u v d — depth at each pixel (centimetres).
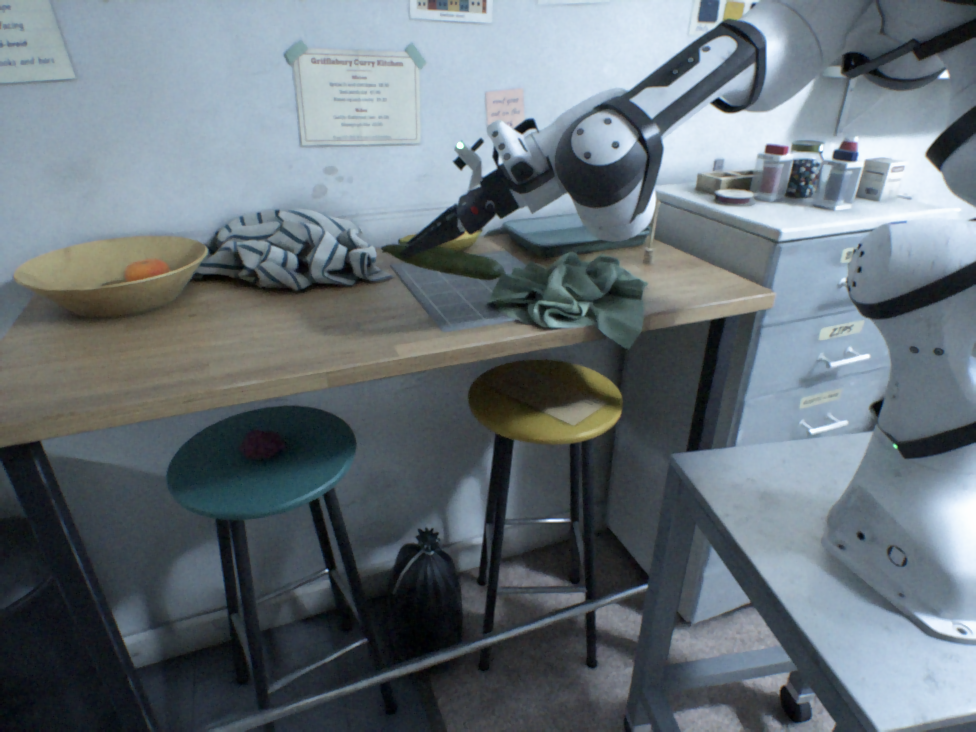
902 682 57.9
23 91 87.0
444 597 125.7
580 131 63.0
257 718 99.0
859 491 70.5
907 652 60.7
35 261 89.0
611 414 111.4
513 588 127.9
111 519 120.3
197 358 74.5
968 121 59.5
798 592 67.4
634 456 152.8
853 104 143.5
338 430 106.8
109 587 126.8
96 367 72.4
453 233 76.8
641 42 117.7
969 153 59.8
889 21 66.0
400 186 112.7
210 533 130.0
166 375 70.7
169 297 88.7
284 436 105.4
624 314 86.4
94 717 110.5
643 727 116.1
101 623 79.3
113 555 123.9
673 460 89.4
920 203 115.4
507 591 127.6
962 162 60.7
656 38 118.5
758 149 139.1
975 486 64.6
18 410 63.9
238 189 102.8
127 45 89.0
